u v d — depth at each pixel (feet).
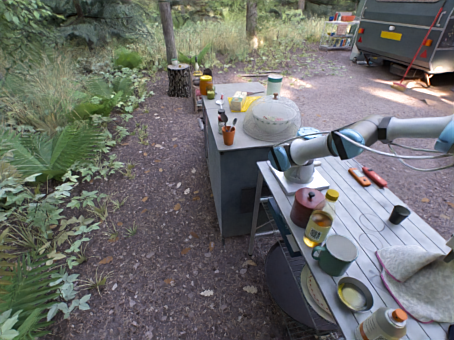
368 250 2.216
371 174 3.048
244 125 4.242
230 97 5.391
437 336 1.654
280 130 3.657
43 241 5.071
